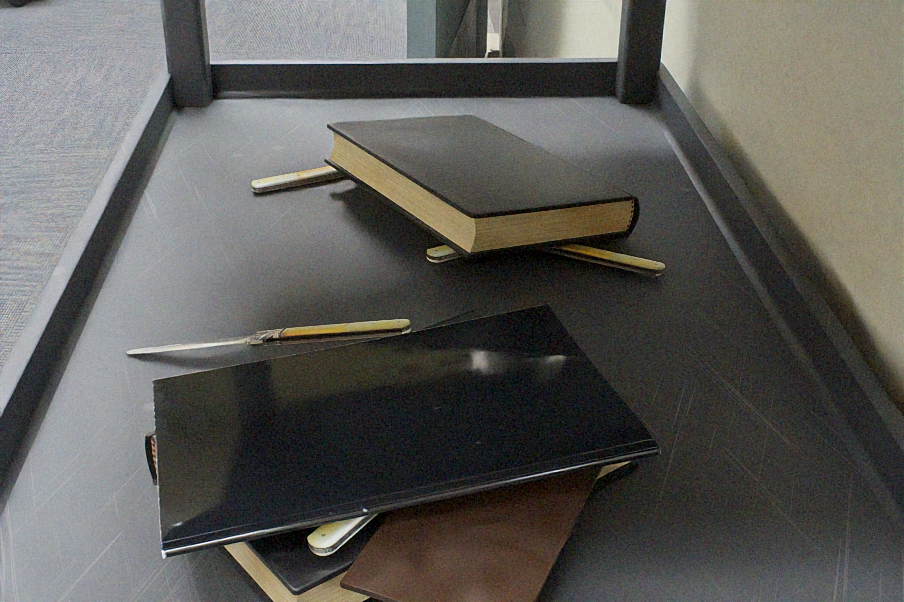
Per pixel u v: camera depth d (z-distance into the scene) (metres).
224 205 0.847
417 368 0.577
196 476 0.501
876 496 0.561
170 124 0.987
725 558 0.521
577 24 1.660
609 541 0.531
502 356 0.582
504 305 0.721
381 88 1.060
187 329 0.692
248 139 0.962
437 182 0.768
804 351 0.670
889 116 0.628
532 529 0.483
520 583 0.455
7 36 2.915
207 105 1.030
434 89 1.063
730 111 0.921
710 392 0.639
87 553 0.520
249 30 2.983
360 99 1.050
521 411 0.531
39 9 3.135
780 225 0.806
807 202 0.753
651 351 0.676
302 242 0.795
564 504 0.497
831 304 0.715
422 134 0.865
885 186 0.634
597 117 1.016
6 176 2.144
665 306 0.723
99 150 2.260
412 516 0.489
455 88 1.063
